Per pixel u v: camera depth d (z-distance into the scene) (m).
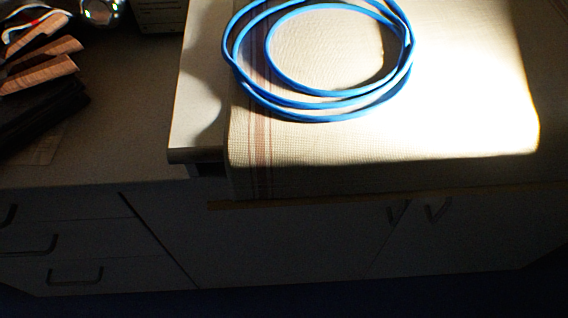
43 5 0.603
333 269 1.013
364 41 0.514
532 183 0.501
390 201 0.670
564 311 1.153
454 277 1.220
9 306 1.188
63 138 0.560
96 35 0.694
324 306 1.177
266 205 0.496
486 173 0.468
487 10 0.549
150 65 0.645
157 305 1.186
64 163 0.535
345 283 1.215
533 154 0.431
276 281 1.085
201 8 0.563
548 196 0.691
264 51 0.495
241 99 0.455
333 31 0.526
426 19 0.539
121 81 0.625
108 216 0.661
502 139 0.420
